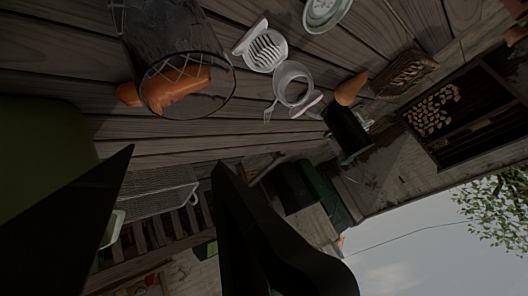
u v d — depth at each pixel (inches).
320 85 23.49
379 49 22.40
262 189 157.41
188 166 41.40
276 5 12.65
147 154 20.34
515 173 216.81
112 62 11.34
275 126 27.76
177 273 102.05
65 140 10.68
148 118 16.17
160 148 20.38
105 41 10.39
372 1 15.91
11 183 8.74
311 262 2.58
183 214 118.10
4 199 8.37
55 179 9.54
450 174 169.08
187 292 100.40
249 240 3.03
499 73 145.62
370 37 19.78
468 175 161.84
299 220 167.00
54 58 10.11
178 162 24.50
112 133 15.86
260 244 2.85
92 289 37.55
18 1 8.03
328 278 2.35
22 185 8.88
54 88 11.34
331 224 186.68
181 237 49.64
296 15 13.91
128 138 17.40
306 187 157.01
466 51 122.99
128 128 16.13
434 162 158.64
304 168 168.60
